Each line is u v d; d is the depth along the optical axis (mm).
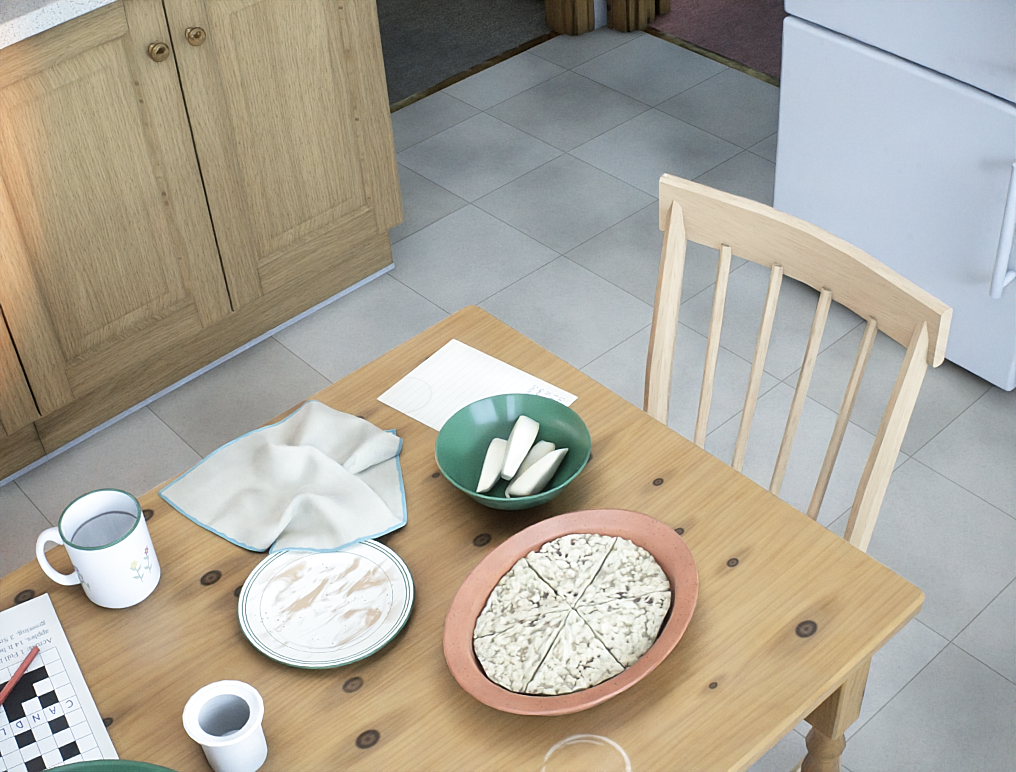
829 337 2729
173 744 1202
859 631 1240
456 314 1648
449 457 1405
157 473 2574
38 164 2240
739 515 1365
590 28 3816
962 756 1965
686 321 2801
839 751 1420
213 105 2422
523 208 3160
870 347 1467
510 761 1166
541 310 2864
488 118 3488
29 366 2418
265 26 2415
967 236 2397
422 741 1188
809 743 1428
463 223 3131
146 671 1268
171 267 2538
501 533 1372
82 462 2613
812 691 1194
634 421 1482
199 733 1138
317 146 2630
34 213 2282
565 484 1339
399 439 1461
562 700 1152
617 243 3027
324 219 2737
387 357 1596
